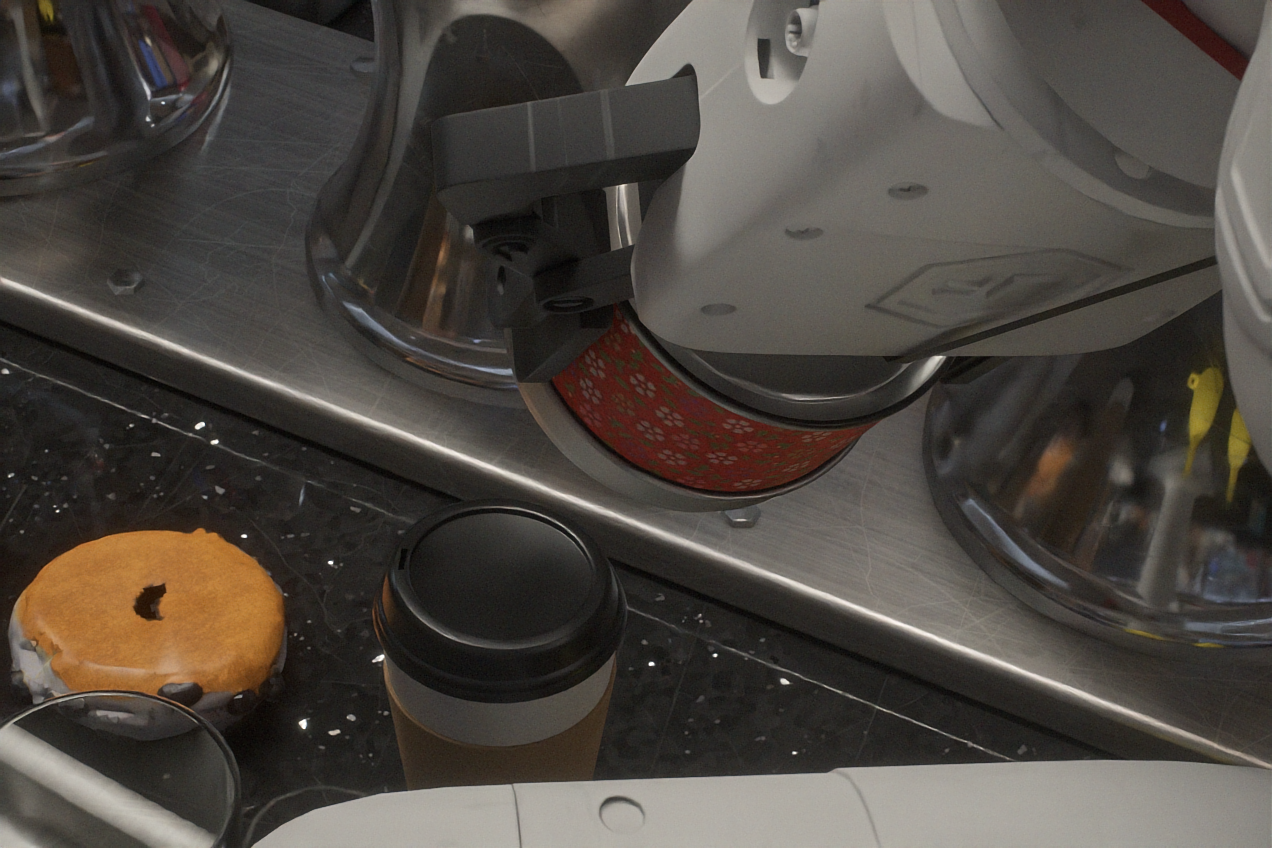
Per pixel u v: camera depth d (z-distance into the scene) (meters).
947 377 0.486
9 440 0.801
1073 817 0.282
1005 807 0.284
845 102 0.325
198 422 0.812
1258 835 0.280
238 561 0.717
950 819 0.281
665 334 0.391
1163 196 0.317
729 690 0.731
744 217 0.351
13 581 0.751
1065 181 0.318
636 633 0.747
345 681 0.726
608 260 0.404
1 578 0.752
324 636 0.740
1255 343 0.202
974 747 0.718
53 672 0.682
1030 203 0.338
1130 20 0.286
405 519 0.781
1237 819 0.283
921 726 0.723
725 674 0.735
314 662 0.731
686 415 0.446
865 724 0.723
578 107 0.371
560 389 0.469
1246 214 0.202
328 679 0.726
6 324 0.846
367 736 0.710
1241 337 0.207
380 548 0.770
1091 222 0.348
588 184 0.378
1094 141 0.316
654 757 0.709
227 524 0.775
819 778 0.299
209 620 0.696
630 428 0.460
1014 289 0.382
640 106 0.369
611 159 0.368
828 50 0.326
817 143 0.332
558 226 0.402
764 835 0.279
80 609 0.697
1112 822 0.281
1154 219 0.321
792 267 0.361
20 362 0.831
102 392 0.821
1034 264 0.369
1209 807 0.285
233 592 0.706
